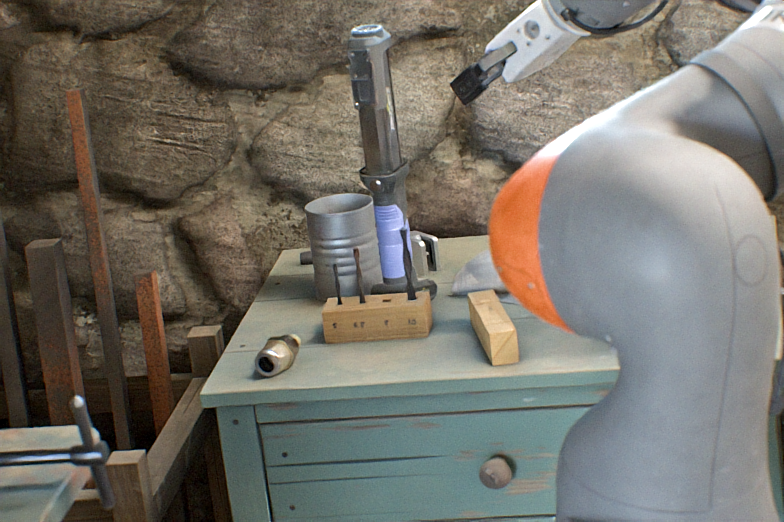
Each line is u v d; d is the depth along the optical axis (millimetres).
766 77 1825
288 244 3054
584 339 2557
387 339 2630
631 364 1744
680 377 1725
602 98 2905
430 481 2549
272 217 3046
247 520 2596
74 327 3051
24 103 3020
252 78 2971
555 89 2908
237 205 3039
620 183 1720
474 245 2939
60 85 3003
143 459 2654
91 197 2983
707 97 1827
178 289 3085
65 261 3084
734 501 1789
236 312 3087
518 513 2547
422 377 2502
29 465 1936
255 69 2962
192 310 3096
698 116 1827
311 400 2521
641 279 1704
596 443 1792
